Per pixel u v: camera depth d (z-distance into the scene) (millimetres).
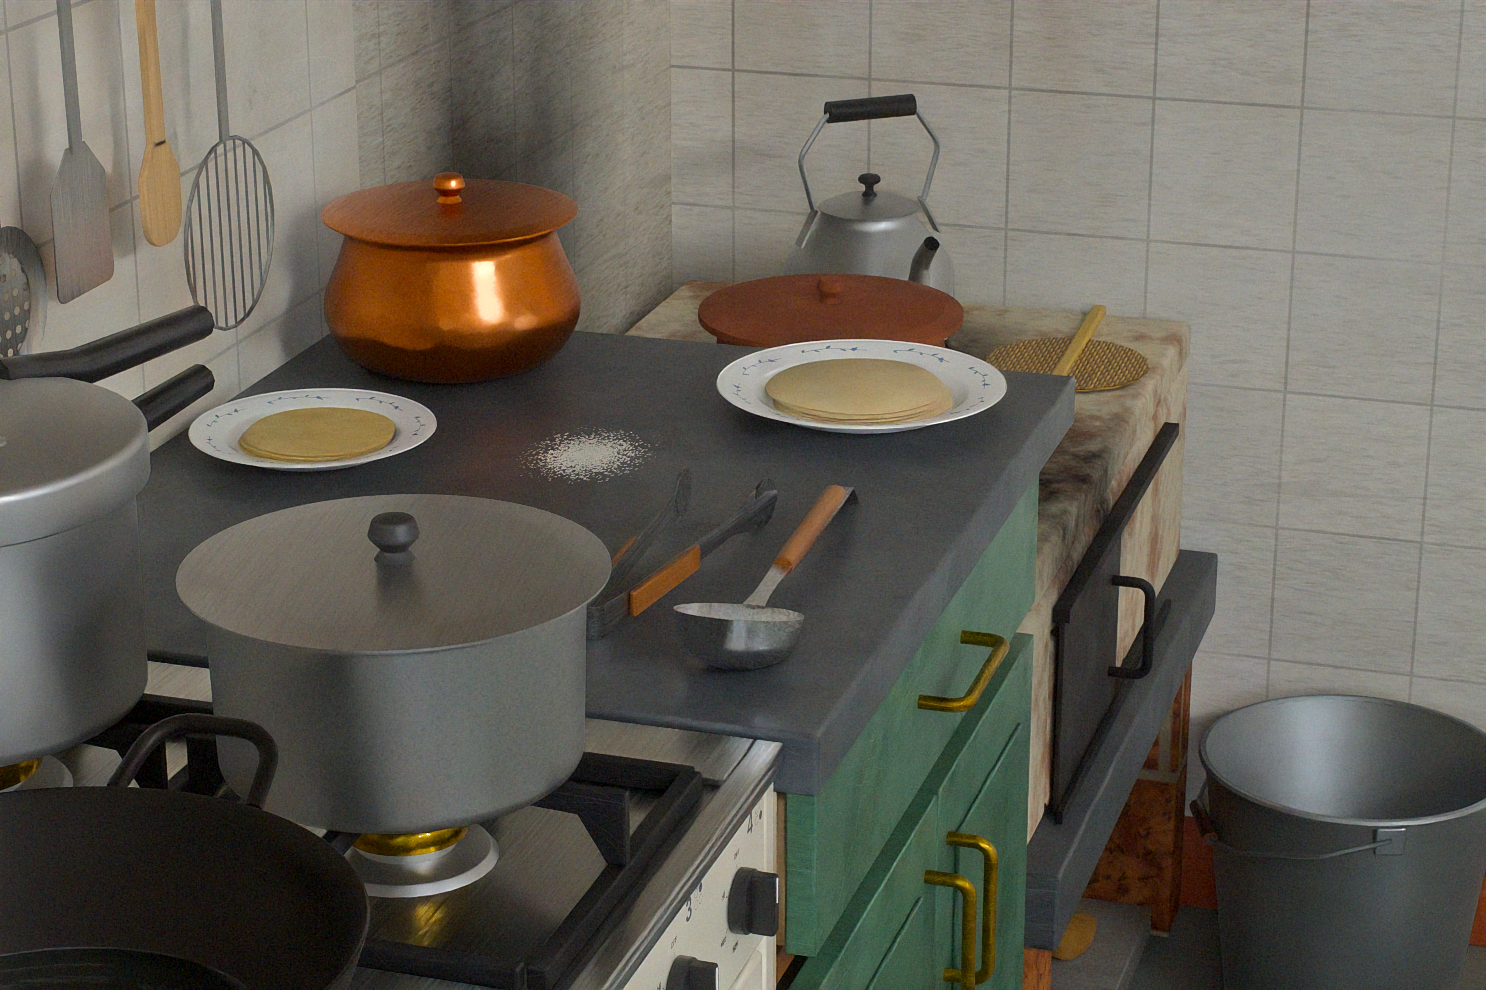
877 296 2793
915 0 3258
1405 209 3173
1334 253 3210
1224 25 3169
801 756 1832
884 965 2099
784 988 2469
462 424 2361
